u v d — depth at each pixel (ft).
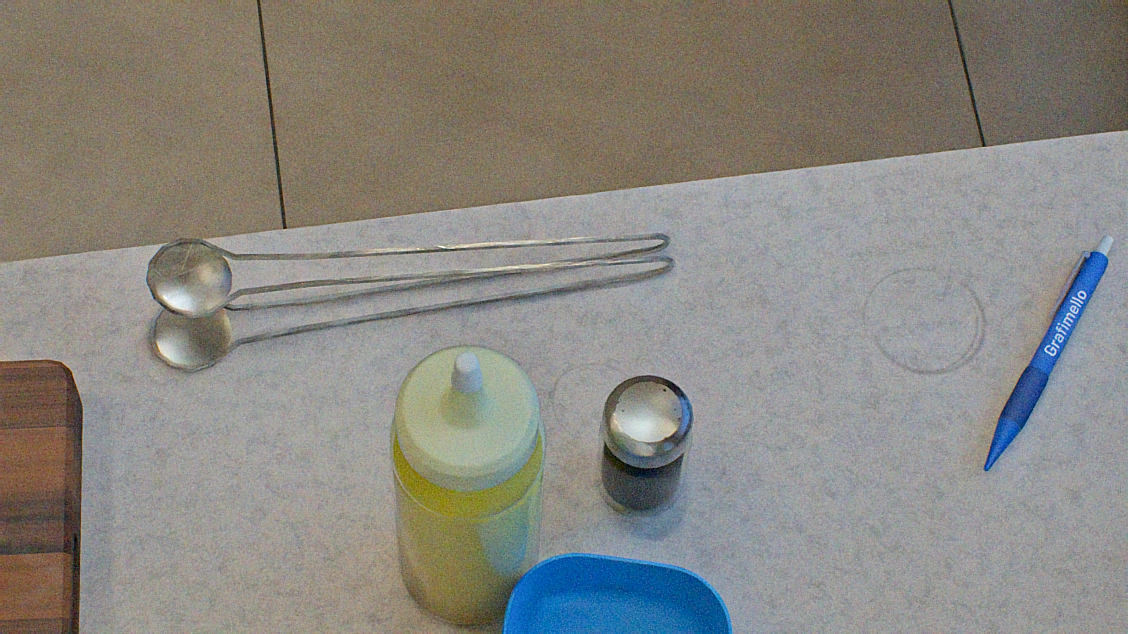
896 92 7.902
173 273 4.099
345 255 4.174
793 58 7.941
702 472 4.197
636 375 4.264
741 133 7.831
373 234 4.357
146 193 7.704
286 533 4.138
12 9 7.951
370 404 4.232
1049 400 4.262
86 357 4.254
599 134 7.818
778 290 4.332
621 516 4.163
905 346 4.296
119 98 7.833
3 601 3.961
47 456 4.059
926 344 4.298
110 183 7.715
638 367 4.269
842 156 7.808
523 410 3.601
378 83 7.872
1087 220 4.399
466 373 3.473
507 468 3.591
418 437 3.581
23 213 7.668
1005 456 4.220
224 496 4.161
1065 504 4.189
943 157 4.441
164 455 4.188
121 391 4.231
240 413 4.220
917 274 4.350
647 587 4.035
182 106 7.827
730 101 7.875
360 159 7.765
